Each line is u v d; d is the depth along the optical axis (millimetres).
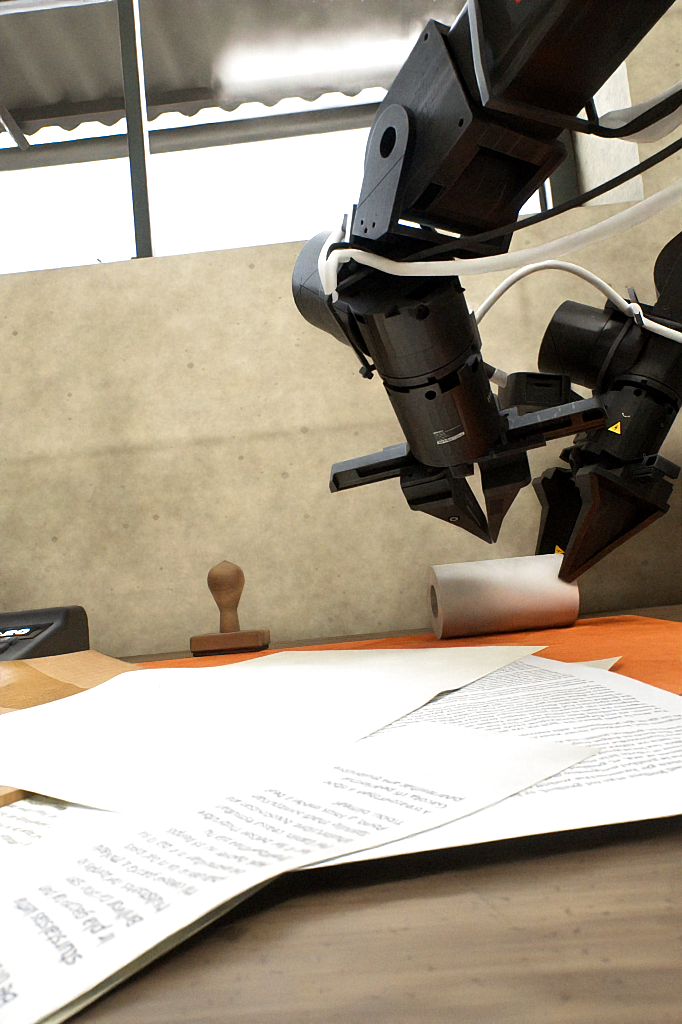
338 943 107
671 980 91
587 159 782
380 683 320
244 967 103
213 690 331
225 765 210
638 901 111
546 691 272
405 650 454
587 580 615
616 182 241
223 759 217
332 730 242
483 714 245
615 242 644
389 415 638
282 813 161
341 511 631
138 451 646
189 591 631
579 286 642
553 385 495
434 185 304
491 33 261
